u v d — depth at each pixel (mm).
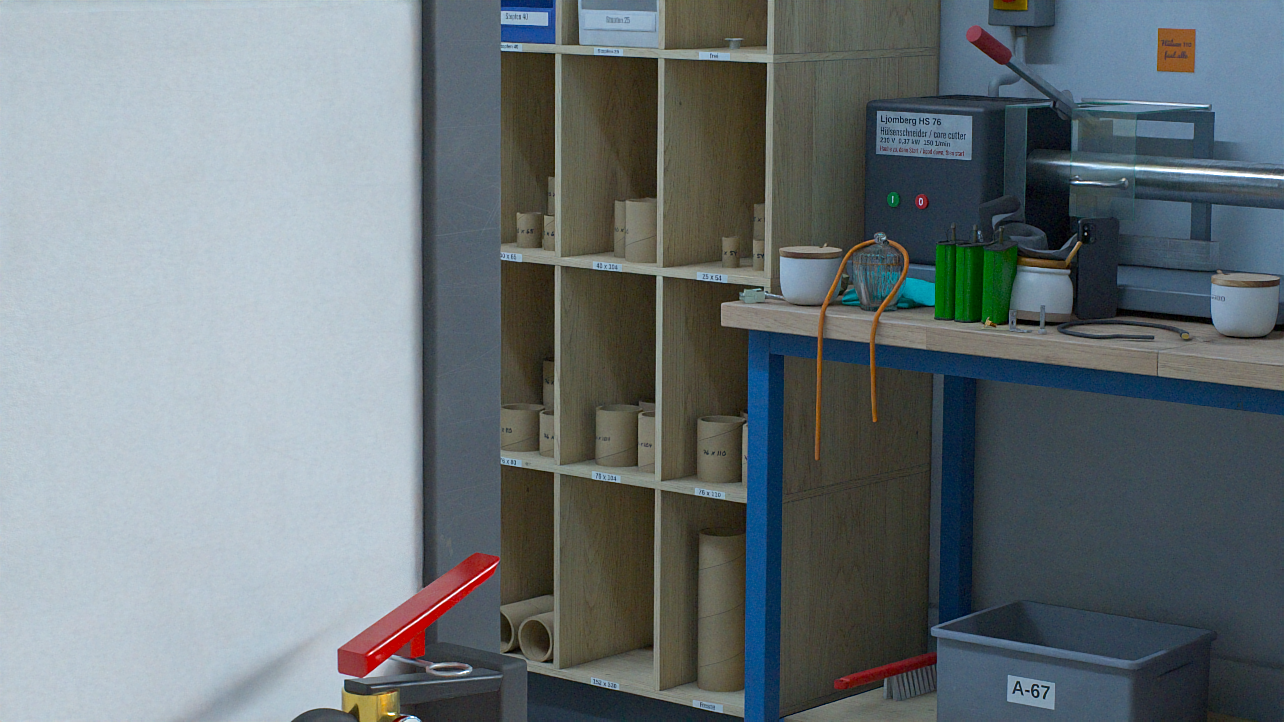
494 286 1919
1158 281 5161
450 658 1875
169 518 1750
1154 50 5451
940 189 5339
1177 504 5516
